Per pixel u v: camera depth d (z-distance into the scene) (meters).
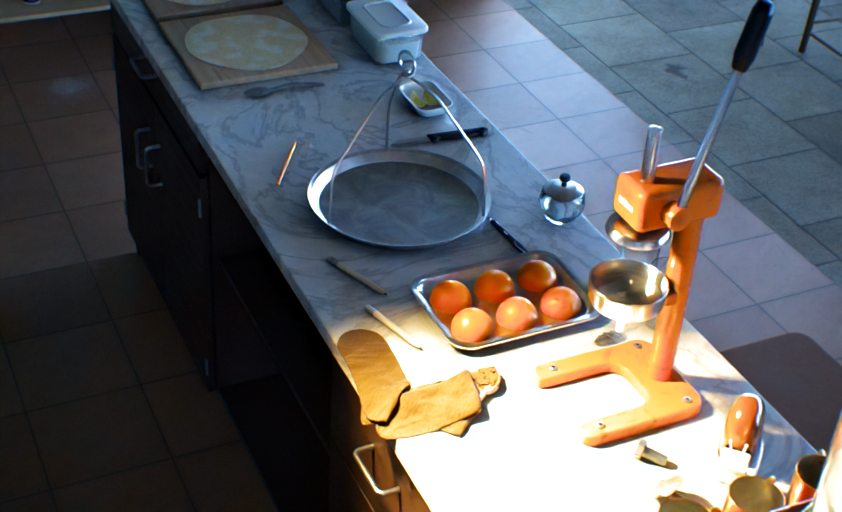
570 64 5.259
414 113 2.942
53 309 3.788
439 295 2.343
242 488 3.250
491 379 2.183
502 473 2.025
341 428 2.427
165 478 3.263
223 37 3.156
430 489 1.989
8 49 5.093
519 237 2.559
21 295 3.833
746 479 1.916
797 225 4.378
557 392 2.188
